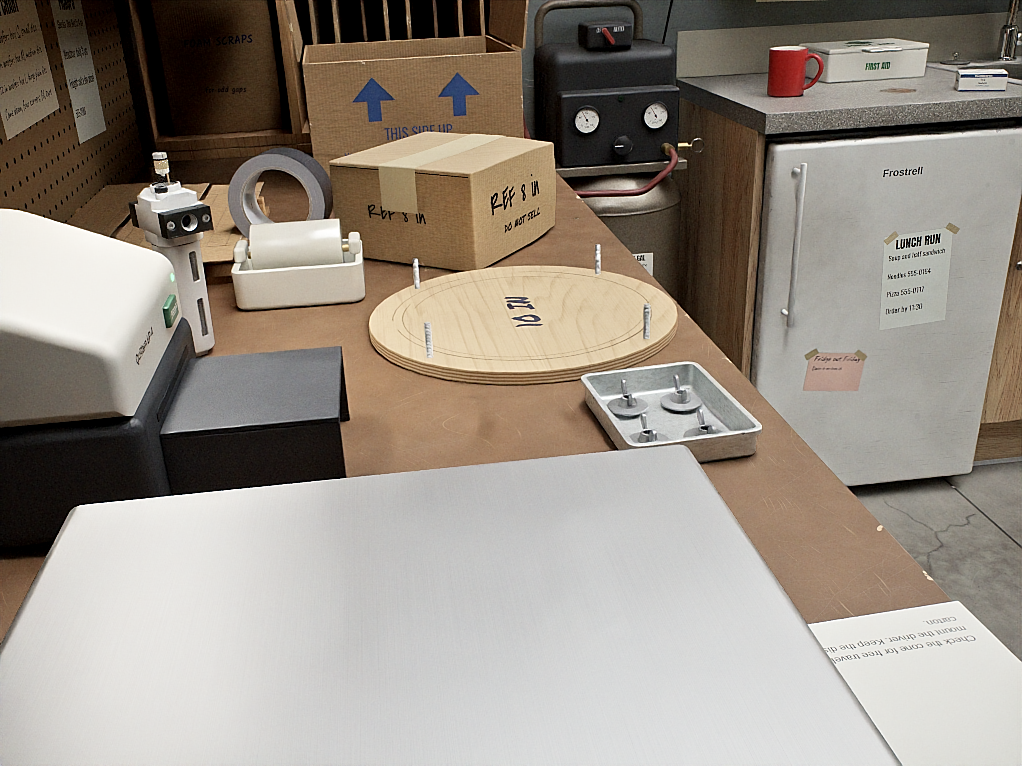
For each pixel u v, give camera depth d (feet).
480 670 1.230
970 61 8.135
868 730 1.114
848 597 1.718
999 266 6.913
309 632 1.313
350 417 2.464
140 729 1.161
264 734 1.145
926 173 6.556
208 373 2.253
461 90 4.713
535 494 1.620
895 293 6.883
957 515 7.333
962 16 8.133
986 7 8.157
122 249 2.248
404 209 3.540
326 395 2.114
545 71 6.935
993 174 6.626
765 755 1.086
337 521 1.567
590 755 1.095
